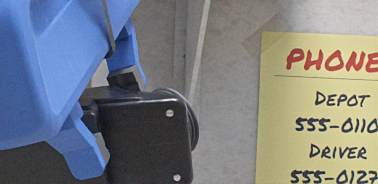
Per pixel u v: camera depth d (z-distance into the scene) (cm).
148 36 75.8
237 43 76.7
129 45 52.3
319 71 77.5
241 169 77.6
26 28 37.0
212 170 77.3
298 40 77.1
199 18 65.8
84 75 42.7
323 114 77.8
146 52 75.9
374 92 78.2
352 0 77.5
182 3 75.5
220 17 76.4
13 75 37.2
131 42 52.3
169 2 75.8
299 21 77.1
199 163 77.1
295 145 77.7
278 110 77.3
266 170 77.6
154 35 75.9
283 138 77.6
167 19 75.9
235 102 77.1
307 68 77.4
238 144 77.4
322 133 77.9
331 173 78.3
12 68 37.1
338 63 77.7
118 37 51.9
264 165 77.6
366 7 77.7
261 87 77.0
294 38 77.1
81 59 42.8
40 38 39.2
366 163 78.6
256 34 76.8
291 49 77.1
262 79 77.0
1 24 36.6
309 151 77.9
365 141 78.4
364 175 78.6
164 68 76.2
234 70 76.8
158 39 75.9
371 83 78.1
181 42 75.8
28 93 37.3
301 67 77.3
